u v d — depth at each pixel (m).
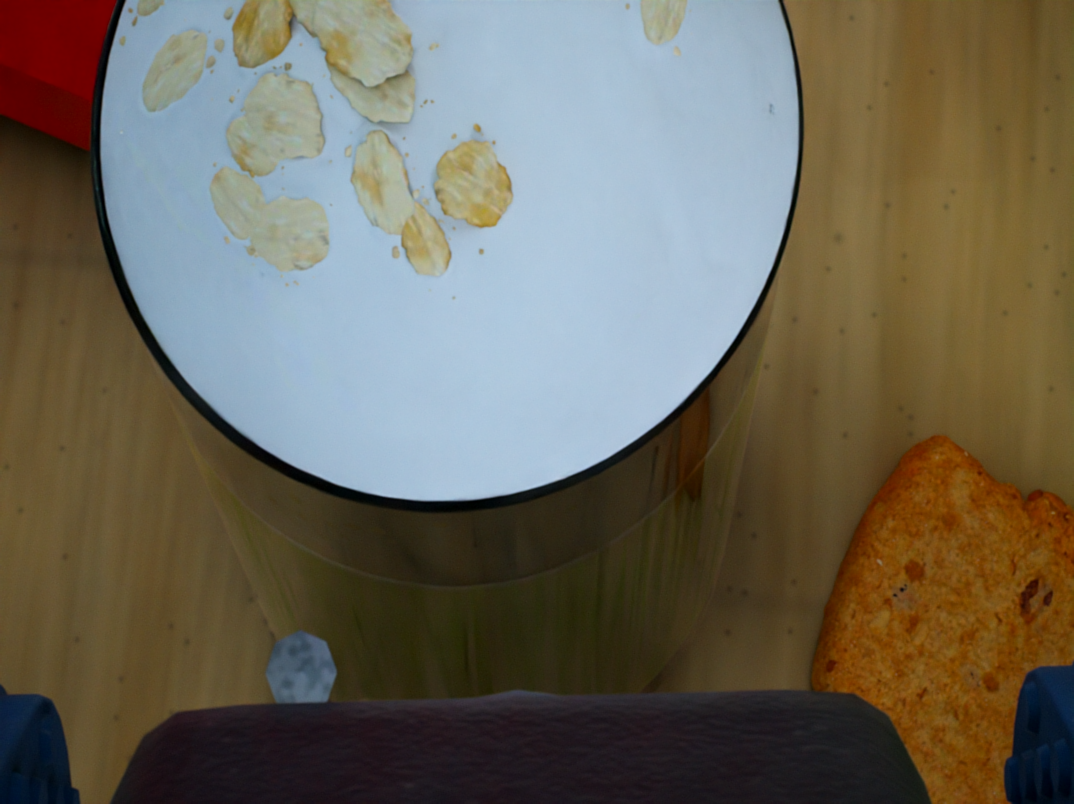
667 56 0.203
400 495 0.203
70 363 0.325
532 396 0.199
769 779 0.060
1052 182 0.333
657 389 0.203
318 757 0.062
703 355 0.205
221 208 0.199
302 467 0.204
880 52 0.340
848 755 0.062
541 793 0.060
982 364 0.323
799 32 0.341
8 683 0.310
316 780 0.061
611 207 0.198
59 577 0.315
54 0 0.309
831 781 0.060
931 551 0.307
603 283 0.198
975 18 0.342
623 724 0.064
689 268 0.202
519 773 0.061
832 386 0.322
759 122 0.209
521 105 0.197
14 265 0.331
